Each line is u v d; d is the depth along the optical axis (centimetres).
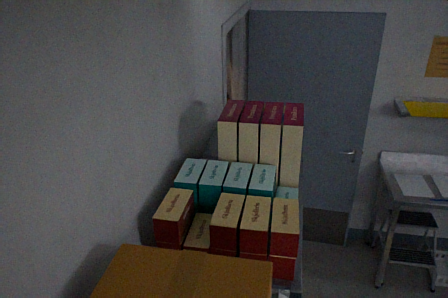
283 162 118.8
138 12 89.0
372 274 318.2
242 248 92.8
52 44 58.8
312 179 322.4
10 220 52.6
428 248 344.5
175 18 115.6
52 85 59.5
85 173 71.1
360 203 339.1
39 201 58.5
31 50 54.2
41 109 57.3
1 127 49.7
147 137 100.3
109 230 82.5
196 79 145.3
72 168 66.7
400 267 324.6
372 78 271.5
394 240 350.5
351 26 258.8
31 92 54.9
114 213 84.3
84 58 67.9
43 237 60.1
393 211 268.0
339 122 292.9
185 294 62.5
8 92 50.5
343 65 272.1
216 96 184.8
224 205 98.0
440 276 300.2
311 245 350.3
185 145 137.0
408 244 349.5
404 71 278.7
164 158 115.1
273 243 90.4
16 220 53.8
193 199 105.5
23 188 54.7
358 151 300.3
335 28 261.8
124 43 83.0
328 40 266.6
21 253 55.3
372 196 333.4
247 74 297.1
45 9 56.5
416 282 309.9
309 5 269.7
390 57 276.0
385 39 270.9
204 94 160.0
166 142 115.9
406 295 298.5
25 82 53.5
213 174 111.6
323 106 290.0
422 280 311.6
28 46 53.6
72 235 68.3
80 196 69.9
